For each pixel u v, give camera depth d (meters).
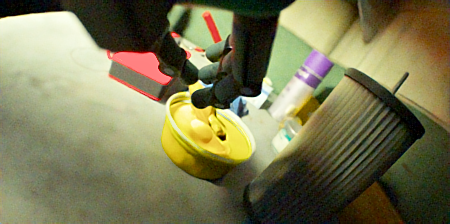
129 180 0.171
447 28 0.246
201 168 0.208
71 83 0.220
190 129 0.220
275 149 0.370
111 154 0.181
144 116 0.254
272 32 0.065
